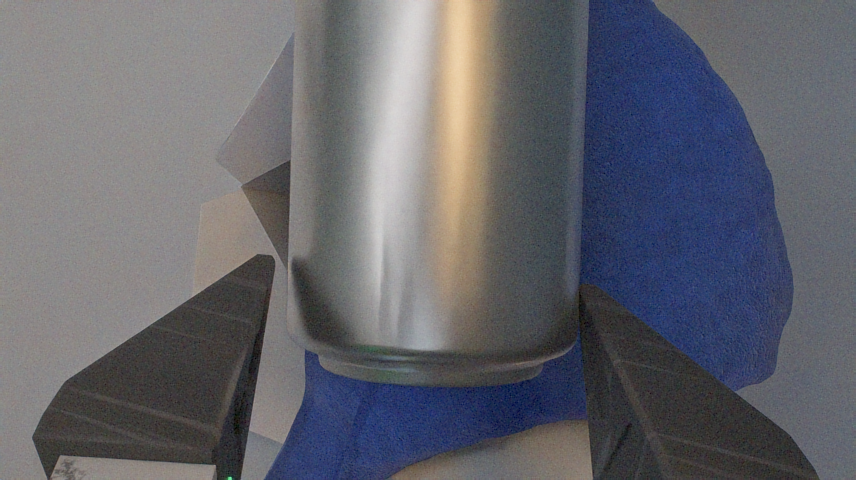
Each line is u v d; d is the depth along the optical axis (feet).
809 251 1.184
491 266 0.454
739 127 0.733
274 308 0.944
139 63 1.149
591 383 0.503
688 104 0.727
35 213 1.176
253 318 0.458
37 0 1.138
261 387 0.899
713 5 1.139
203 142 1.163
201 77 1.151
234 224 0.938
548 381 0.741
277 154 0.937
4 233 1.180
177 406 0.374
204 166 1.168
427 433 0.818
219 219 0.925
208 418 0.368
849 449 1.223
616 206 0.723
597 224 0.720
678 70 0.730
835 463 1.226
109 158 1.166
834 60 1.149
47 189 1.172
